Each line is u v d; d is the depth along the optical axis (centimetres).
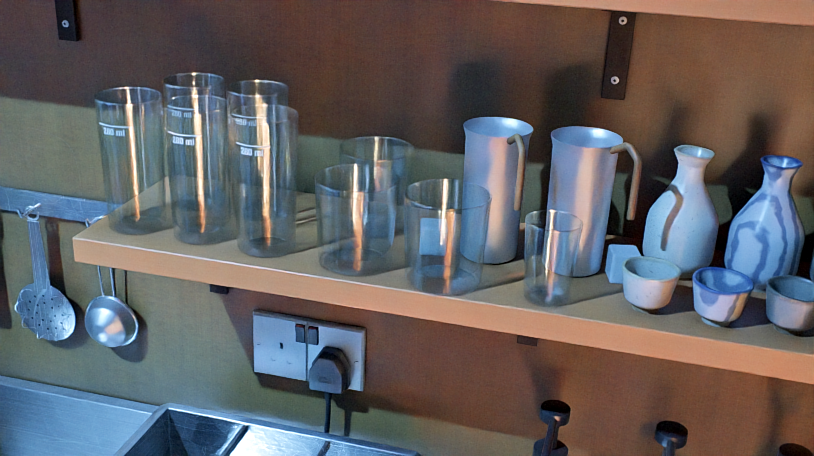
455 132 104.8
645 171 100.8
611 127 100.0
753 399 107.1
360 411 122.1
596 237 92.2
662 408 110.5
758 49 93.4
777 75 93.8
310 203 109.0
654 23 95.0
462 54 101.3
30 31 114.3
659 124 98.6
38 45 114.7
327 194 111.8
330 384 117.0
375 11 102.1
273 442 117.2
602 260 97.7
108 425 131.5
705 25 93.9
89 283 126.1
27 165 121.7
